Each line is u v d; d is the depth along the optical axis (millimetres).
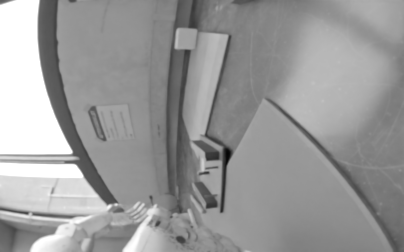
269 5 113
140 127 641
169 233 73
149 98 539
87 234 72
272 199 131
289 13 96
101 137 620
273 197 130
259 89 152
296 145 109
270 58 130
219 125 251
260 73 147
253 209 160
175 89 574
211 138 289
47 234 1316
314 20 79
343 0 54
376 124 60
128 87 523
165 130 643
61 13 289
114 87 508
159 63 469
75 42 370
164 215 107
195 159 410
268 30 124
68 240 52
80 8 302
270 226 130
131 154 722
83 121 553
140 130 650
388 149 53
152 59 455
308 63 95
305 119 105
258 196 152
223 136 240
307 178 98
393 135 51
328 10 66
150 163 791
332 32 71
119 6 337
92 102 518
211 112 277
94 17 338
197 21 329
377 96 58
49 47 348
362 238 50
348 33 62
